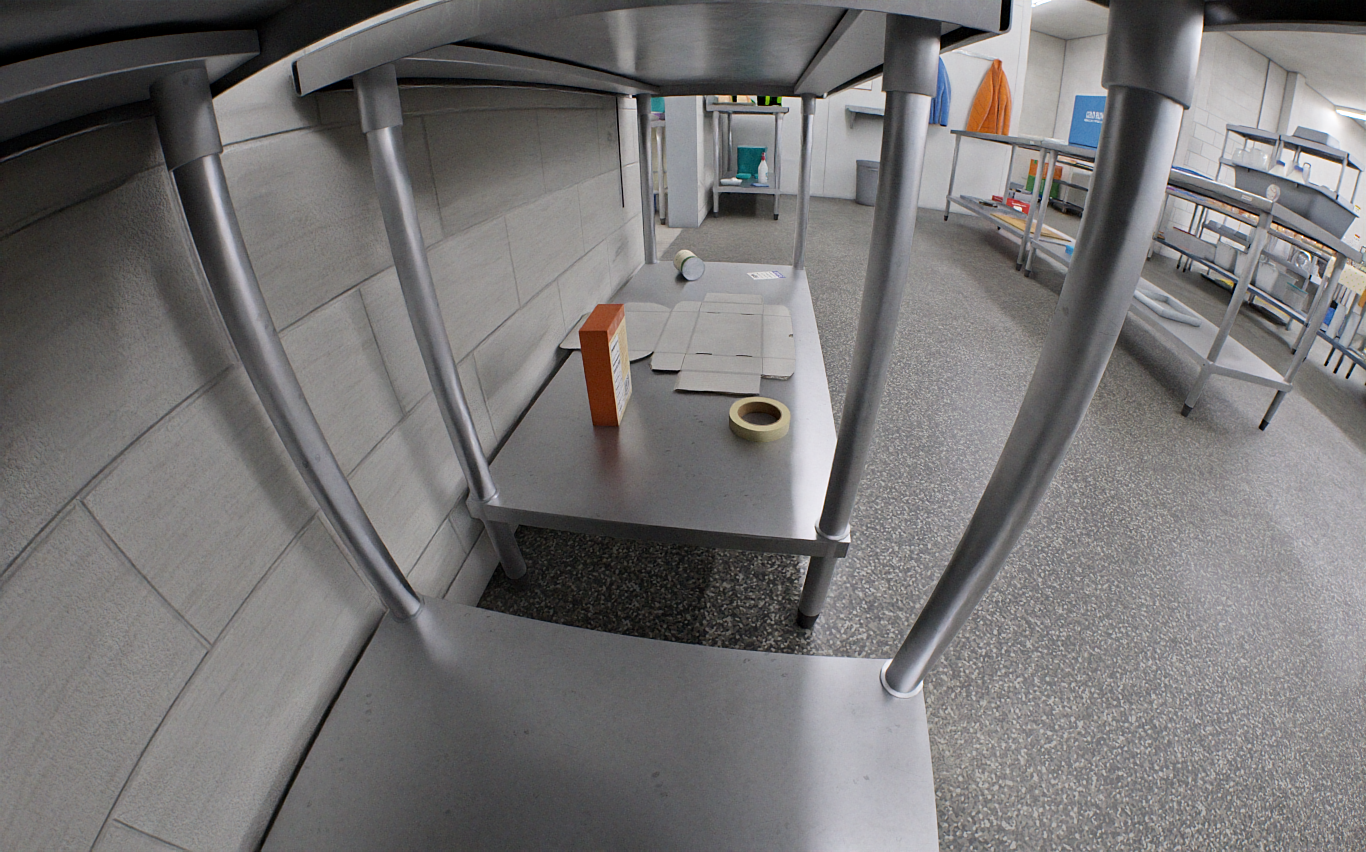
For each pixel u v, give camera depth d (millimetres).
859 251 2806
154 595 263
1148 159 144
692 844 354
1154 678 620
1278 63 2238
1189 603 728
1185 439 1212
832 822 362
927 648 401
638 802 386
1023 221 3023
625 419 891
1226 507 939
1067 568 858
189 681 287
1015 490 279
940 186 4362
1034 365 1606
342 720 425
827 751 420
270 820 342
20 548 144
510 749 423
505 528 774
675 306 1325
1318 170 2750
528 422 892
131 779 198
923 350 1675
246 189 320
